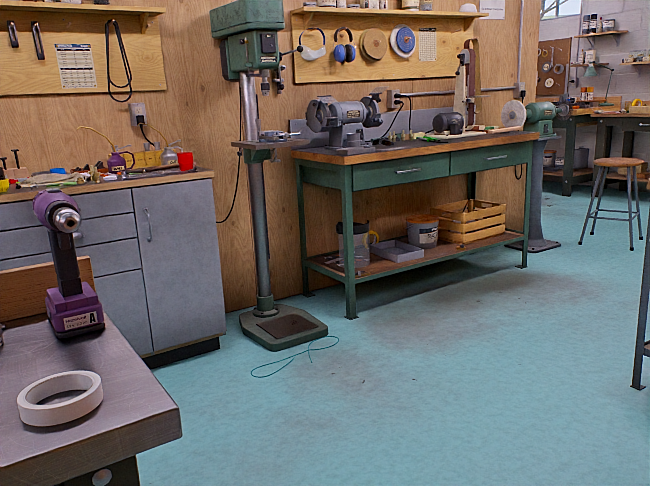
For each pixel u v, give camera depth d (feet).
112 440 2.253
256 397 7.865
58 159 8.800
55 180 7.852
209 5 9.573
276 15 8.467
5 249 7.240
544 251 13.868
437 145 10.502
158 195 8.133
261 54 8.597
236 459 6.567
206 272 8.763
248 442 6.870
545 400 7.472
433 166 10.639
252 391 8.027
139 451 2.324
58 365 2.814
